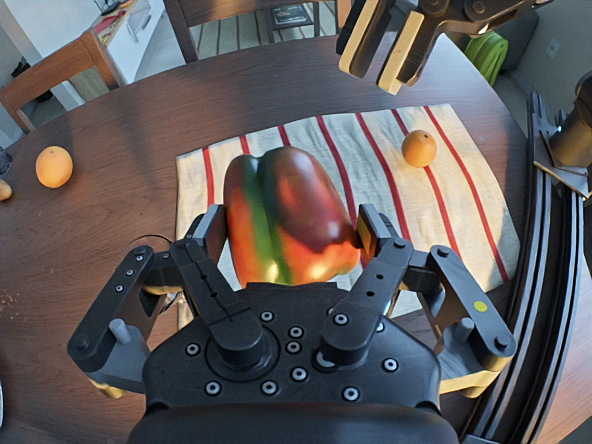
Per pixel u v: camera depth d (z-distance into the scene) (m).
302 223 0.133
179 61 1.802
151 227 0.360
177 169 0.395
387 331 0.074
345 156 0.378
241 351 0.060
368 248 0.130
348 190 0.356
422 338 0.274
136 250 0.103
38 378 0.272
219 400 0.055
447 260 0.100
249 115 0.428
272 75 0.468
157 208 0.372
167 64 1.809
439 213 0.332
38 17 0.917
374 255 0.122
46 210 0.398
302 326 0.076
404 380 0.059
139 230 0.360
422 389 0.056
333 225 0.135
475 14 0.074
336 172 0.368
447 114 0.400
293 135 0.400
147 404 0.053
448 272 0.094
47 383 0.269
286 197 0.136
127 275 0.091
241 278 0.147
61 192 0.410
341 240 0.136
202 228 0.124
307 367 0.064
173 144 0.419
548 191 0.297
